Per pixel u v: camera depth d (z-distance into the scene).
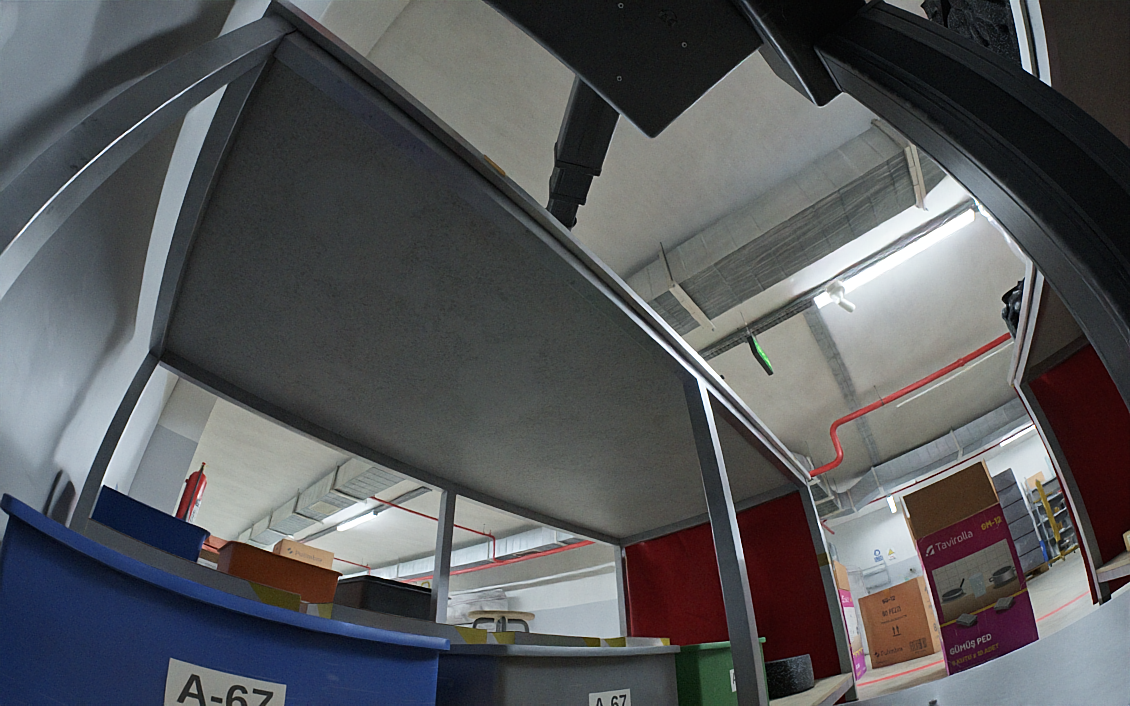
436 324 0.887
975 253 2.761
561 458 1.359
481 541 7.962
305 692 0.252
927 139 0.322
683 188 2.518
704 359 3.710
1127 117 0.351
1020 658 0.139
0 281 0.137
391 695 0.300
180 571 0.524
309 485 6.004
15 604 0.117
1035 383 1.093
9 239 0.135
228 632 0.234
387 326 0.887
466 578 8.935
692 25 0.499
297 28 0.432
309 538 8.191
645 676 0.539
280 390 1.063
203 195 0.571
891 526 7.741
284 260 0.738
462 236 0.723
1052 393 1.031
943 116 0.276
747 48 0.518
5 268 0.138
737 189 2.508
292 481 5.918
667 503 1.711
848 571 3.670
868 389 4.290
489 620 1.721
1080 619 0.128
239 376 1.013
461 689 0.407
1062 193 0.176
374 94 0.509
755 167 2.383
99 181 0.221
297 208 0.656
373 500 6.366
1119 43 0.247
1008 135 0.220
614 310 0.811
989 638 0.889
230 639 0.233
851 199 2.092
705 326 2.860
